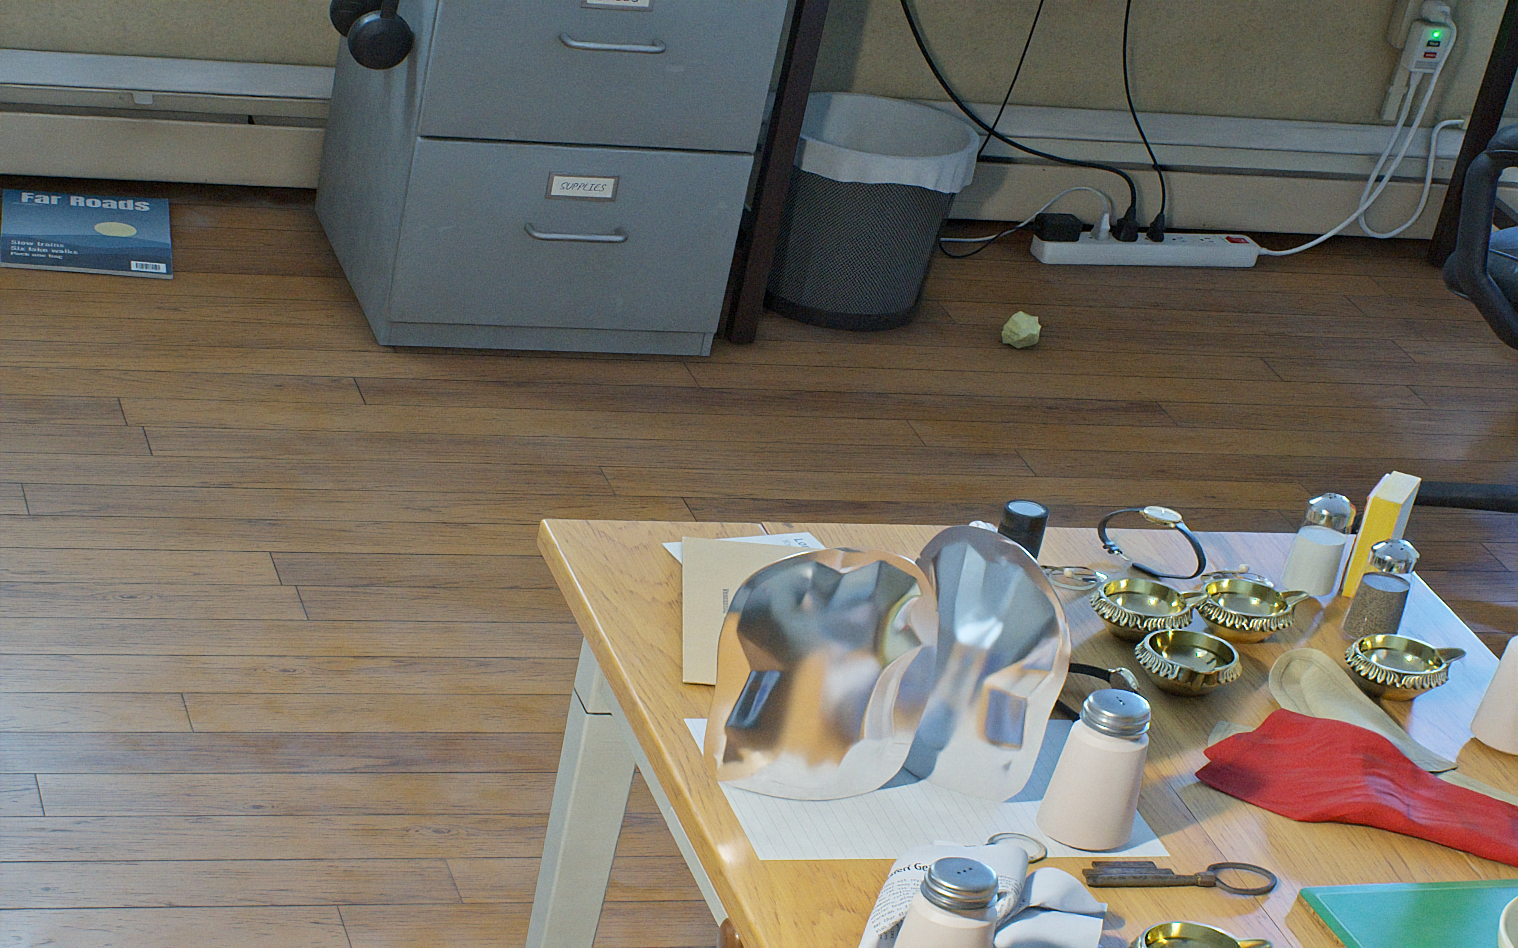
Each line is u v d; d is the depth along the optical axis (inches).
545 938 105.76
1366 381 195.27
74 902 129.48
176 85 191.86
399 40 174.49
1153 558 105.12
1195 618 101.81
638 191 178.24
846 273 189.60
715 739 88.51
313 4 193.20
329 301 184.37
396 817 138.21
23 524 156.32
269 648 149.21
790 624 86.69
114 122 191.29
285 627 151.11
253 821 136.40
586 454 171.64
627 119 176.03
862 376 185.54
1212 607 100.10
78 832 133.87
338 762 141.42
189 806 136.73
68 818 134.67
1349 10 208.80
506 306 179.83
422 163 174.61
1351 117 212.64
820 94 193.00
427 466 167.80
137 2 190.74
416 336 180.38
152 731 141.52
